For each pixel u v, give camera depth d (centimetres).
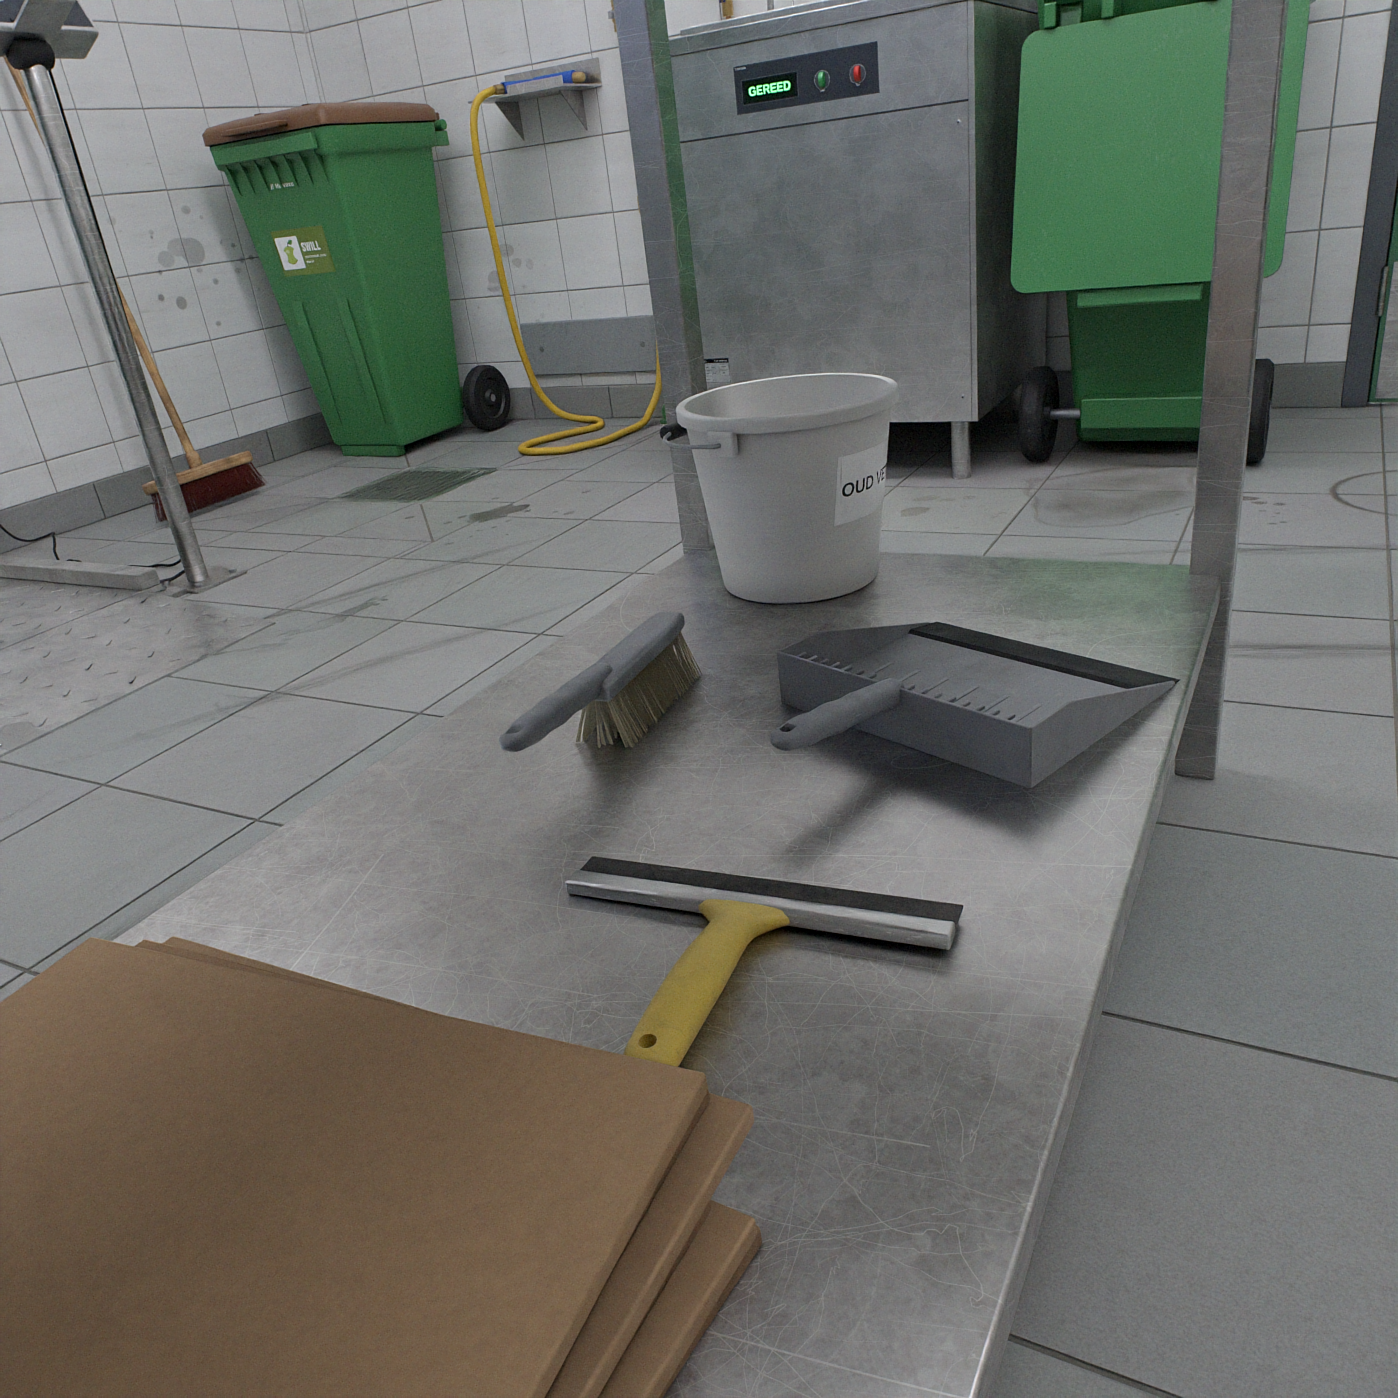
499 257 314.7
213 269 321.3
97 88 286.3
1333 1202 71.5
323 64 341.9
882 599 114.1
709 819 78.9
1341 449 223.9
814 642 95.5
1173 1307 66.4
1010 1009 58.2
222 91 317.7
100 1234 43.4
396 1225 42.2
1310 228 242.8
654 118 116.0
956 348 222.5
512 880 74.8
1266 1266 68.1
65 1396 37.4
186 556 228.9
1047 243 211.8
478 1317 38.3
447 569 220.9
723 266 238.0
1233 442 103.4
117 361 212.6
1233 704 133.0
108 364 296.8
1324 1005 87.1
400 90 333.5
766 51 215.3
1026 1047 55.6
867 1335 43.0
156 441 219.3
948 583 116.1
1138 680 89.6
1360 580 162.4
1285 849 105.9
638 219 315.2
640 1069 48.1
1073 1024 56.7
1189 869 104.9
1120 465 232.2
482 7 310.0
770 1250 46.9
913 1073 54.9
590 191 318.4
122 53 291.1
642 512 242.6
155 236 304.6
